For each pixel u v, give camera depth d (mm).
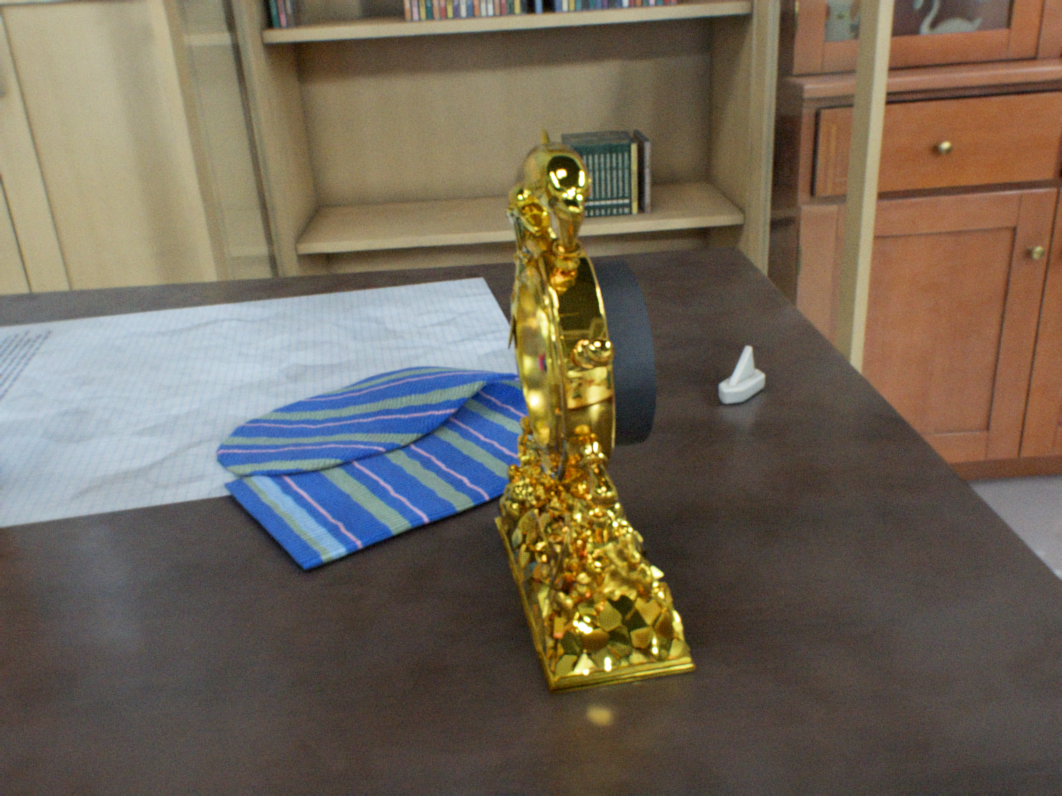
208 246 1298
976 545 384
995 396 1836
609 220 1779
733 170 1828
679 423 495
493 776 288
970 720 299
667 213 1802
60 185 1662
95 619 370
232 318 687
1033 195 1695
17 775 300
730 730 300
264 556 403
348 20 1803
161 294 749
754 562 380
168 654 349
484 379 493
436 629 352
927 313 1774
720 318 635
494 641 344
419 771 291
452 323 654
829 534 395
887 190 1677
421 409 495
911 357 1805
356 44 1908
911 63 1688
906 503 414
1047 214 1709
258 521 429
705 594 362
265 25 1649
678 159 2026
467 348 609
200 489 459
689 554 387
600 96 1970
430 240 1749
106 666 345
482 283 733
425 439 485
